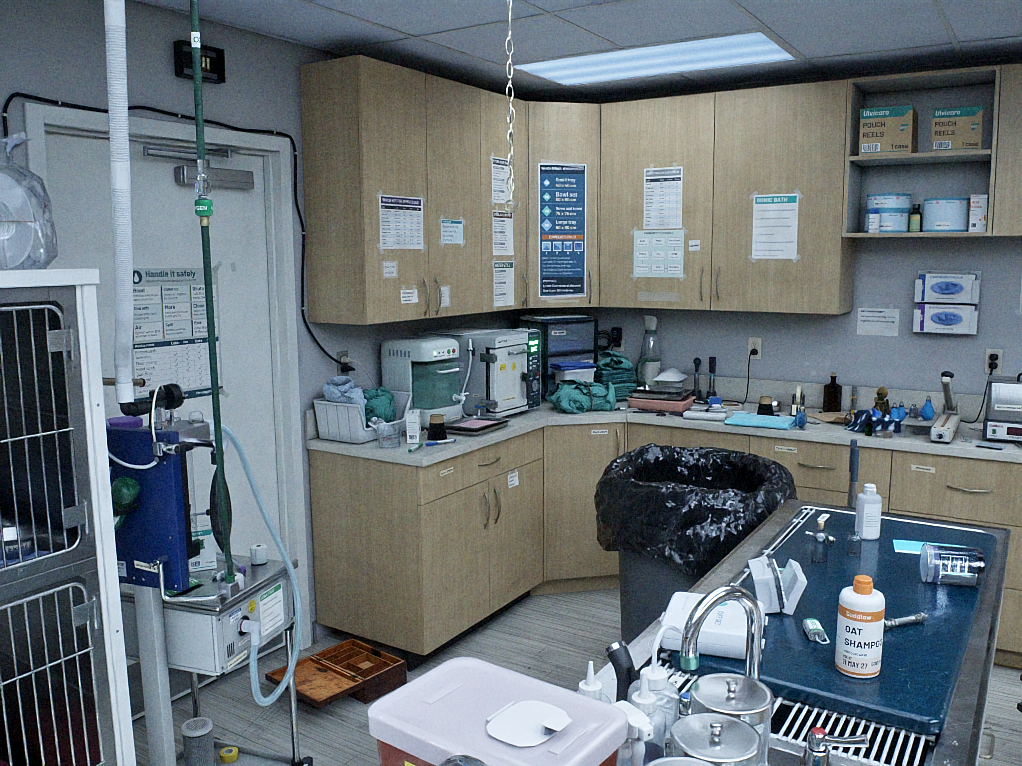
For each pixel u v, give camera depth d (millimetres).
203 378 3241
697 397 4475
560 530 4194
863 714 1396
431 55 3678
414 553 3379
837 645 1506
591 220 4439
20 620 2187
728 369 4521
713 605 1202
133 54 2809
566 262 4440
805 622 1665
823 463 3706
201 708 3180
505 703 1005
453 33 3309
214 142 3100
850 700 1409
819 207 3857
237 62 3172
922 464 3489
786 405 4362
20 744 2285
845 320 4172
